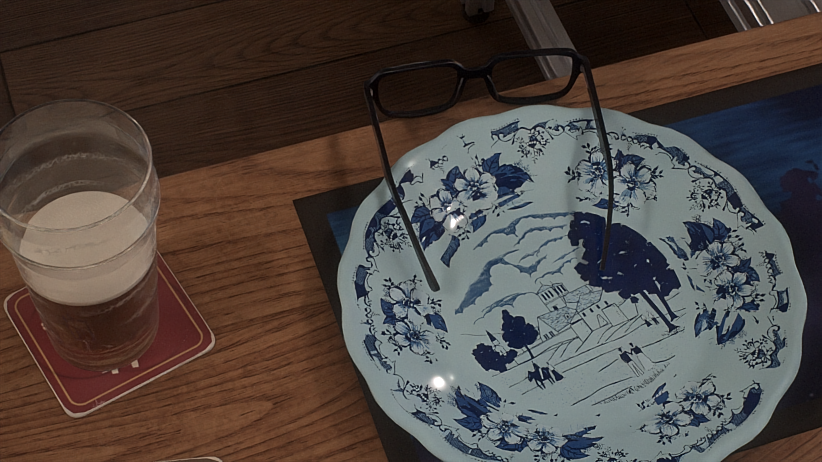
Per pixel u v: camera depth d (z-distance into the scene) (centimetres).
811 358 98.6
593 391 96.4
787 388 94.6
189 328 99.0
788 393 97.2
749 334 97.5
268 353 98.3
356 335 95.9
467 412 94.5
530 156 104.7
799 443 95.6
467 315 99.2
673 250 102.0
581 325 98.9
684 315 99.4
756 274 99.6
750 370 95.8
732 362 96.6
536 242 102.2
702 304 99.9
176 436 95.1
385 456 94.6
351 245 99.5
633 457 92.6
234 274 101.4
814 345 99.1
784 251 99.8
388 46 255.1
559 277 100.8
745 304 98.8
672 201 103.2
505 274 100.9
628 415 95.5
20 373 97.2
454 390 95.6
